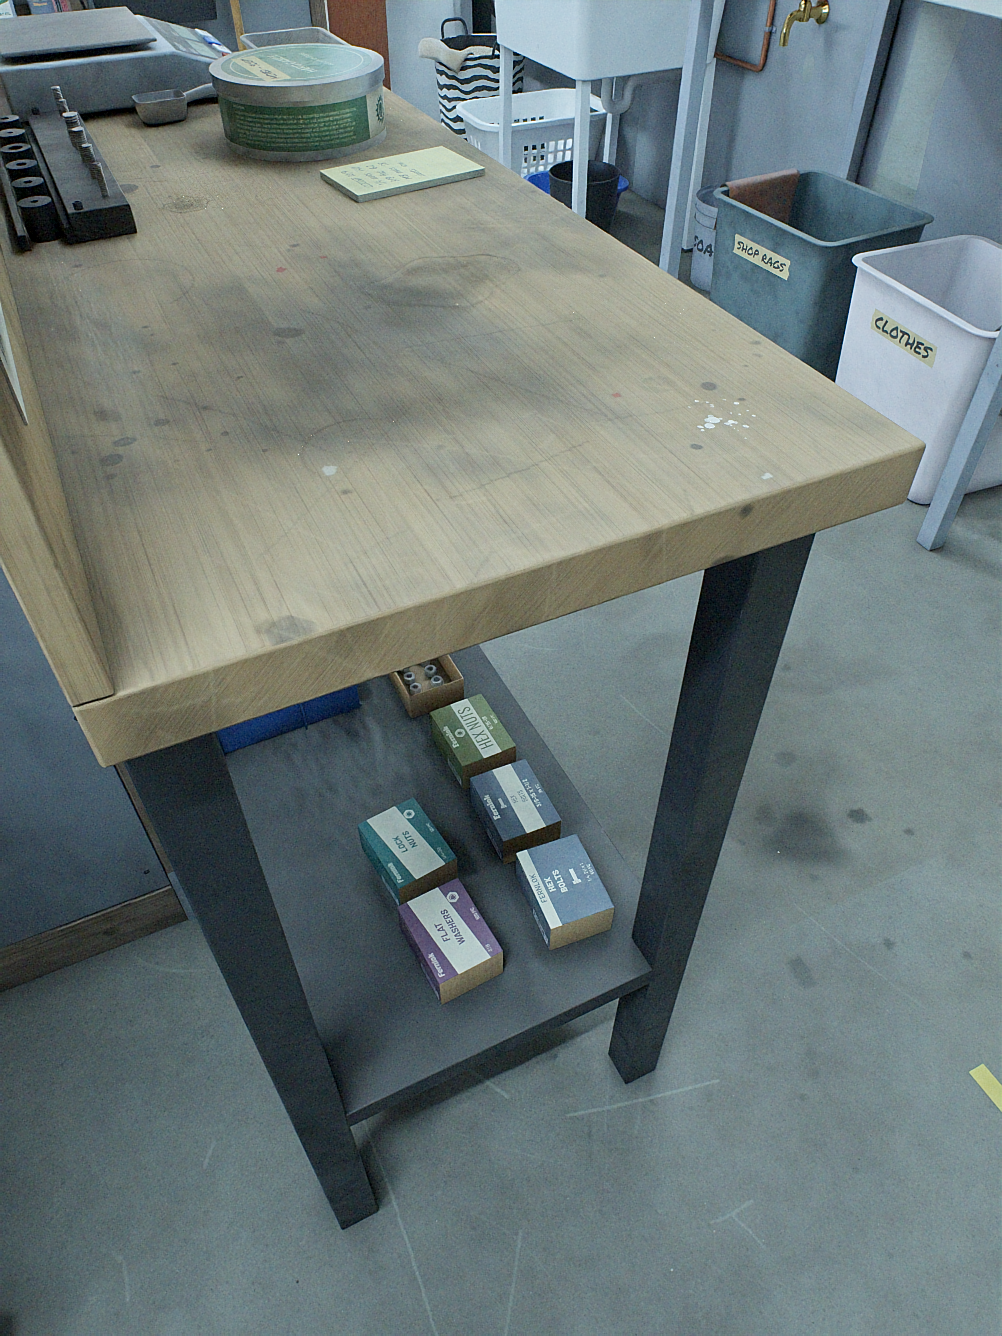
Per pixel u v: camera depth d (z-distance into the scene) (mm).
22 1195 1059
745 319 2303
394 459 492
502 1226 1032
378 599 412
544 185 3149
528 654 1678
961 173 2188
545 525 450
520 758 1120
